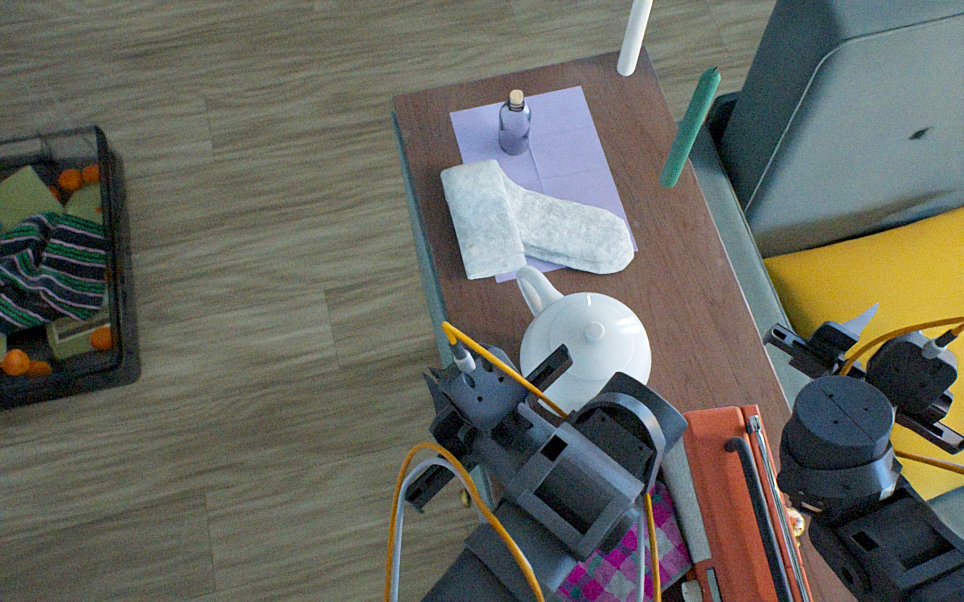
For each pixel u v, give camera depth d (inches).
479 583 16.72
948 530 21.26
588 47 79.71
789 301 48.16
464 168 38.27
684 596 30.89
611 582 32.25
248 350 67.78
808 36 38.27
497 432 22.60
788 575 28.00
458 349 20.10
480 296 37.38
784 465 23.81
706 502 28.83
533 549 17.25
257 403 66.11
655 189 39.57
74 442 64.82
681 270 37.97
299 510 62.99
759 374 36.12
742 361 36.33
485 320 36.94
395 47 79.47
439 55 79.19
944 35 38.37
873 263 47.60
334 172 74.22
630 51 36.31
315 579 61.15
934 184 51.21
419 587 60.99
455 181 38.02
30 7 80.60
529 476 17.86
